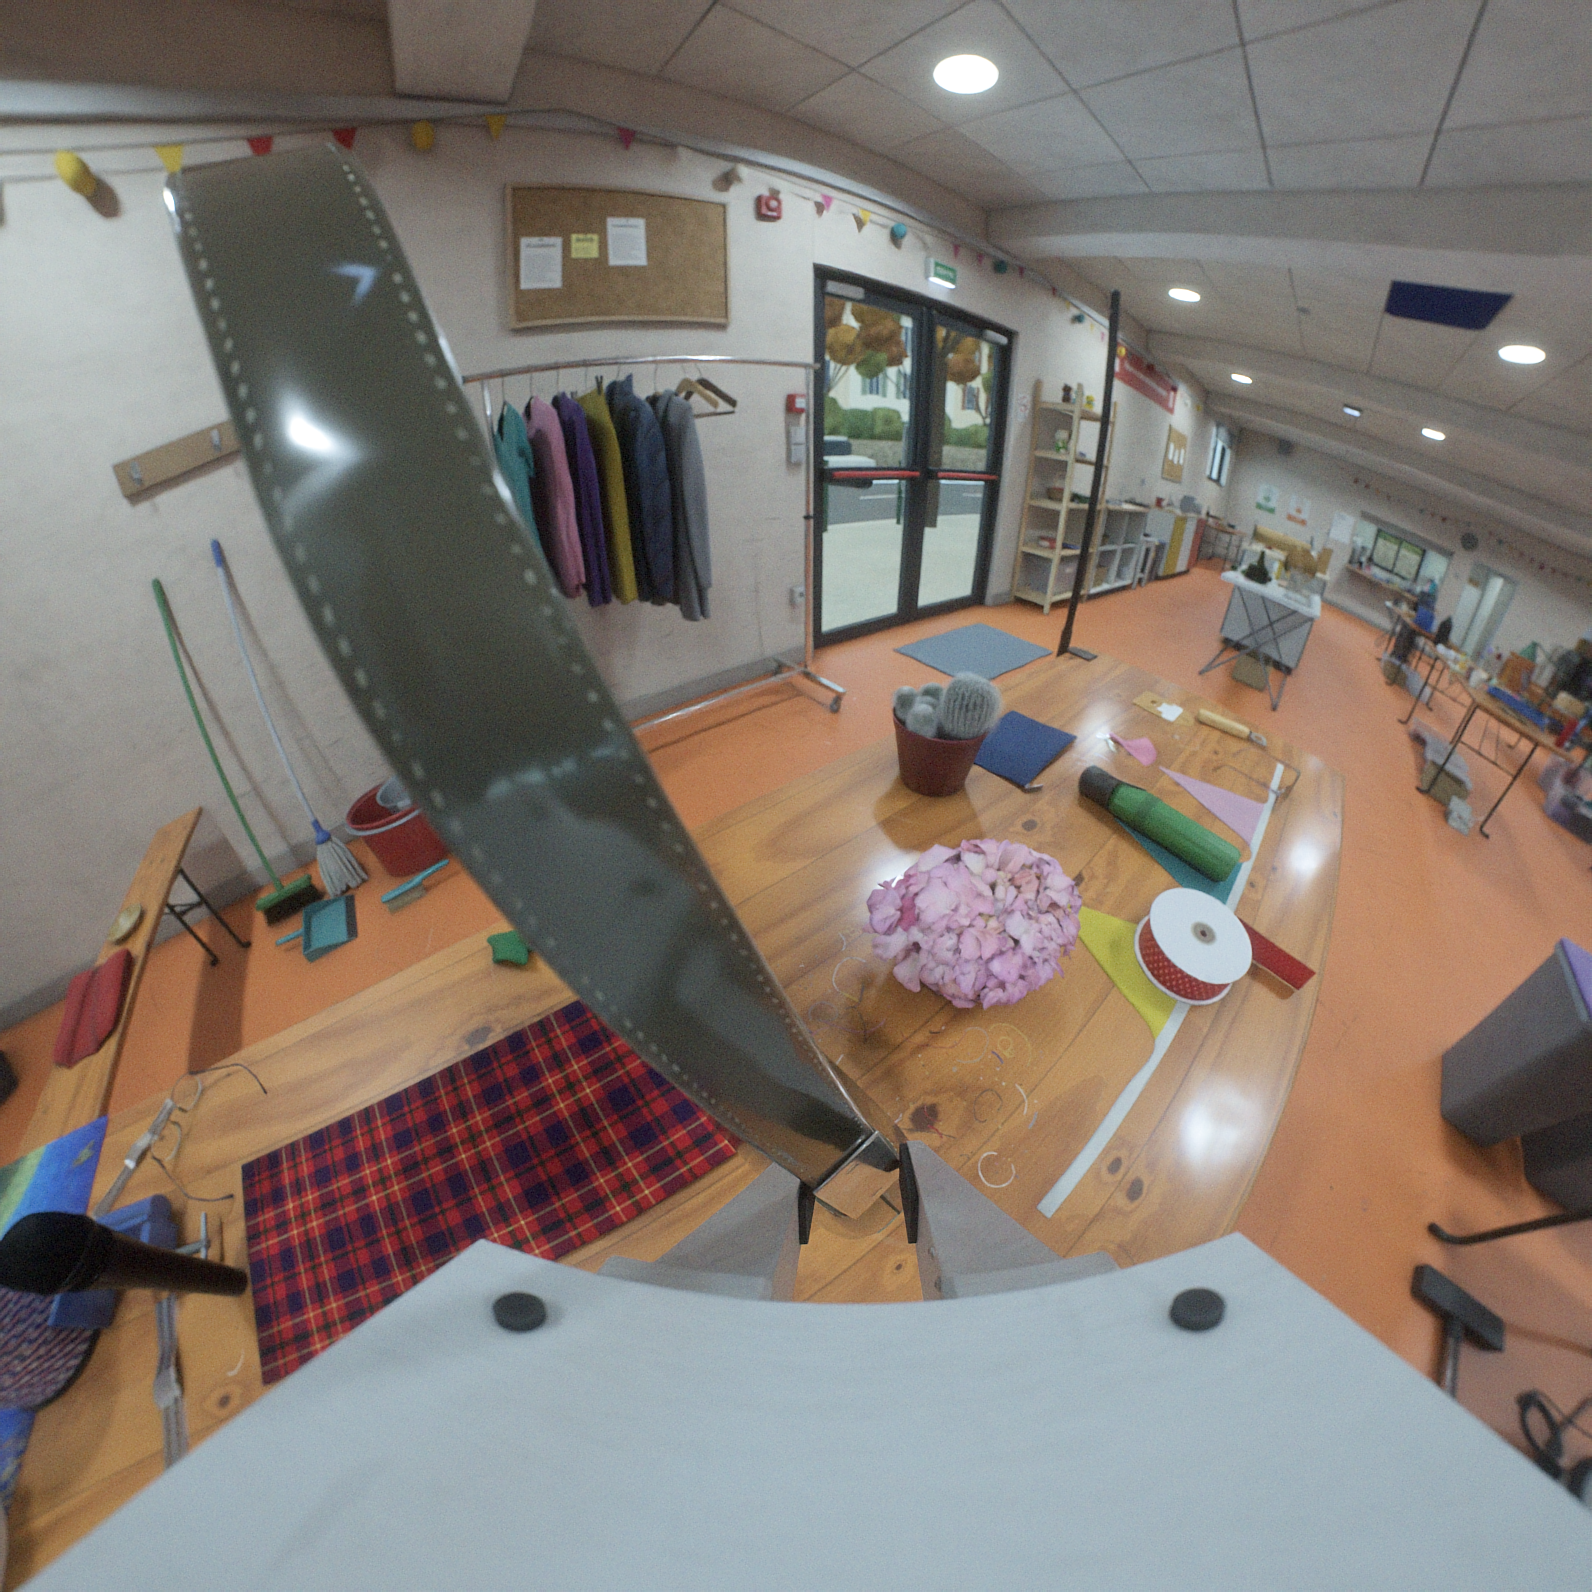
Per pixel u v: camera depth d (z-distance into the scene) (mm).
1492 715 1390
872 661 2868
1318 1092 863
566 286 1171
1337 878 526
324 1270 192
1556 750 999
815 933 510
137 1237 132
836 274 1736
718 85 823
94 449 453
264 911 1254
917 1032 422
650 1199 302
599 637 2052
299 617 1206
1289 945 453
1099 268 2260
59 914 723
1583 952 430
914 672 2760
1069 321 2682
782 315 1706
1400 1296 386
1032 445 3123
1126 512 3891
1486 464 2041
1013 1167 321
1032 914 400
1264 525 7151
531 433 1217
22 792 564
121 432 490
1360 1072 861
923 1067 395
